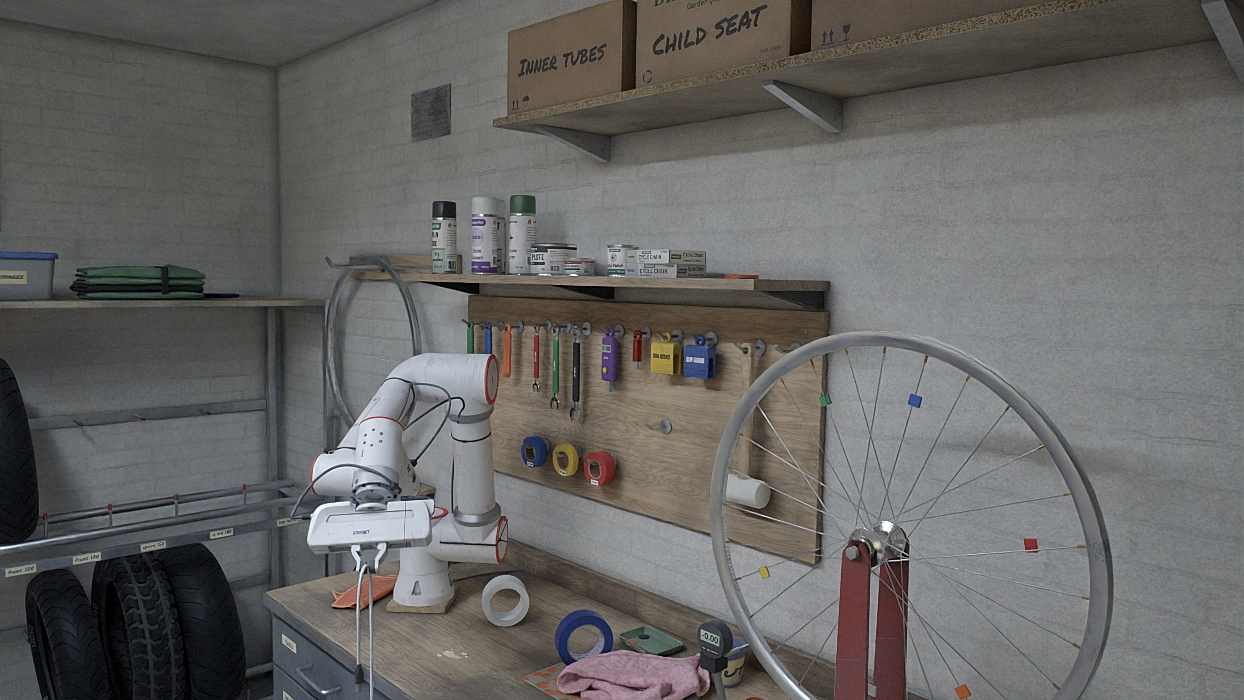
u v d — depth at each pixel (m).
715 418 1.863
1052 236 1.363
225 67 3.381
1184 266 1.235
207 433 3.433
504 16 2.382
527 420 2.354
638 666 1.710
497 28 2.408
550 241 2.279
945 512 1.513
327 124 3.203
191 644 2.853
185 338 3.351
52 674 3.051
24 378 2.999
